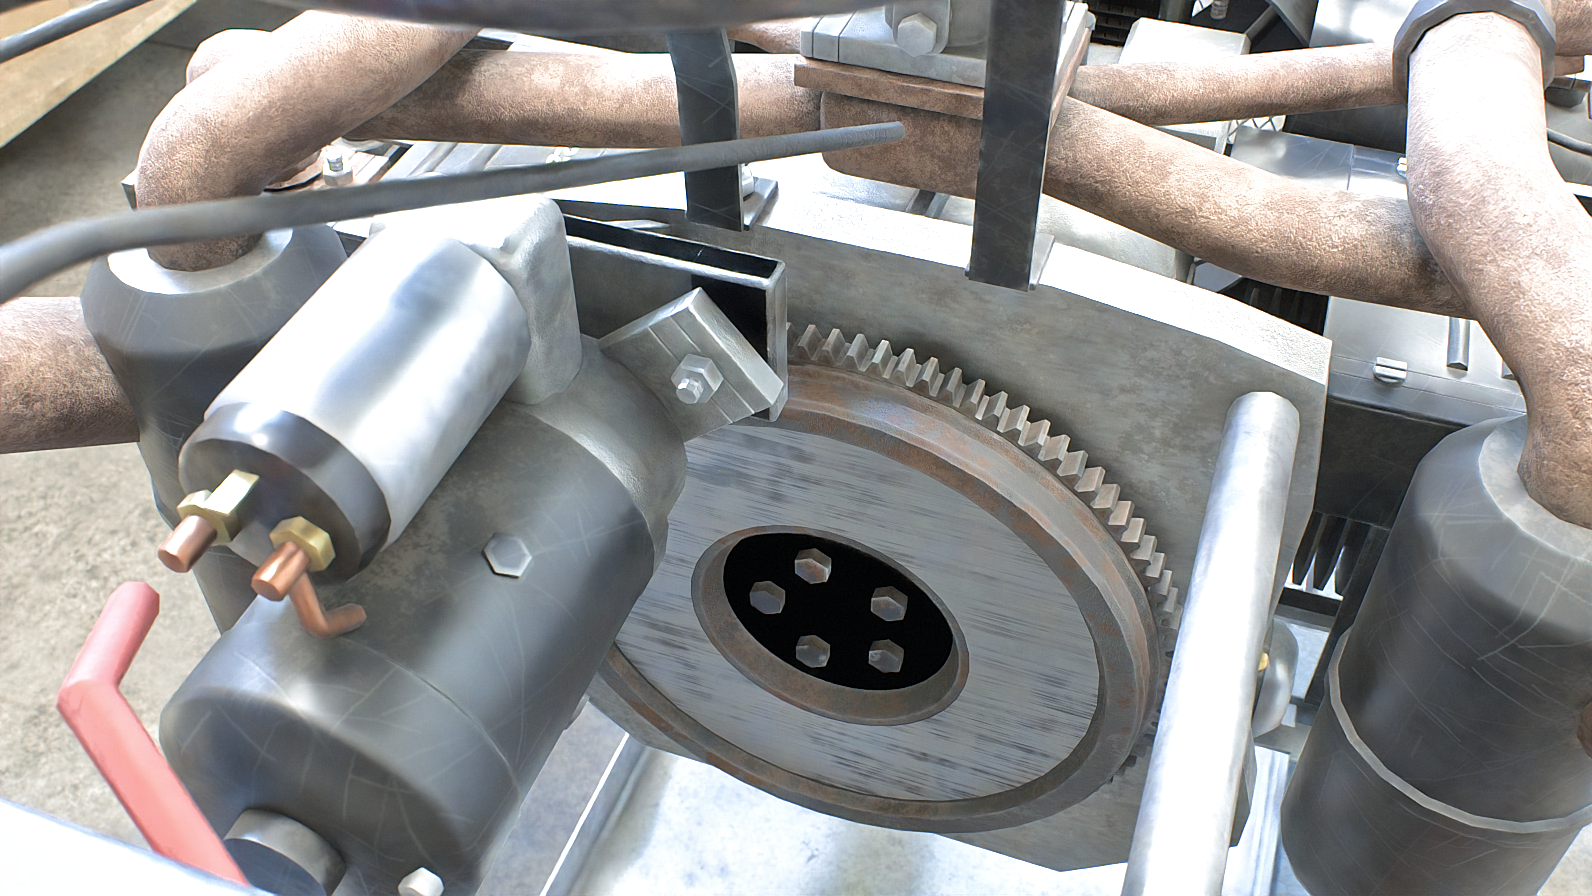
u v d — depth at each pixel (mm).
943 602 511
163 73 2332
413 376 337
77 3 2036
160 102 2270
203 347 473
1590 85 594
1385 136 606
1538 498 401
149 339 473
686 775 1121
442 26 201
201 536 322
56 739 1435
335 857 342
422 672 341
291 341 334
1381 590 445
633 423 416
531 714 362
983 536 481
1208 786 339
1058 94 477
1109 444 473
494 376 362
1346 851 493
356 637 340
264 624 346
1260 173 465
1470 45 439
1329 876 507
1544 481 397
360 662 335
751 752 617
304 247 495
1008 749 554
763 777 617
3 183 2116
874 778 599
